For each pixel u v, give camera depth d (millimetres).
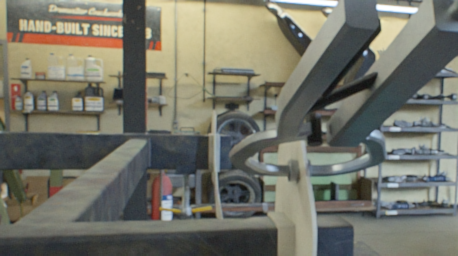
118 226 419
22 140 1436
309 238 379
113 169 851
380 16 7362
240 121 6384
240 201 6802
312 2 6551
